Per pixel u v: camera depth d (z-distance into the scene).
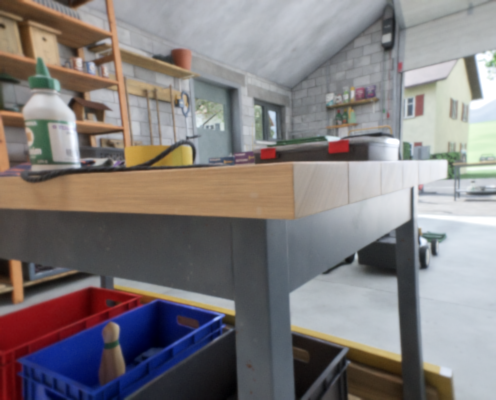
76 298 1.373
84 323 1.101
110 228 0.436
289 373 0.337
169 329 1.186
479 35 4.767
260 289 0.308
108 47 3.168
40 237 0.530
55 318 1.317
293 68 5.691
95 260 0.460
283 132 6.247
